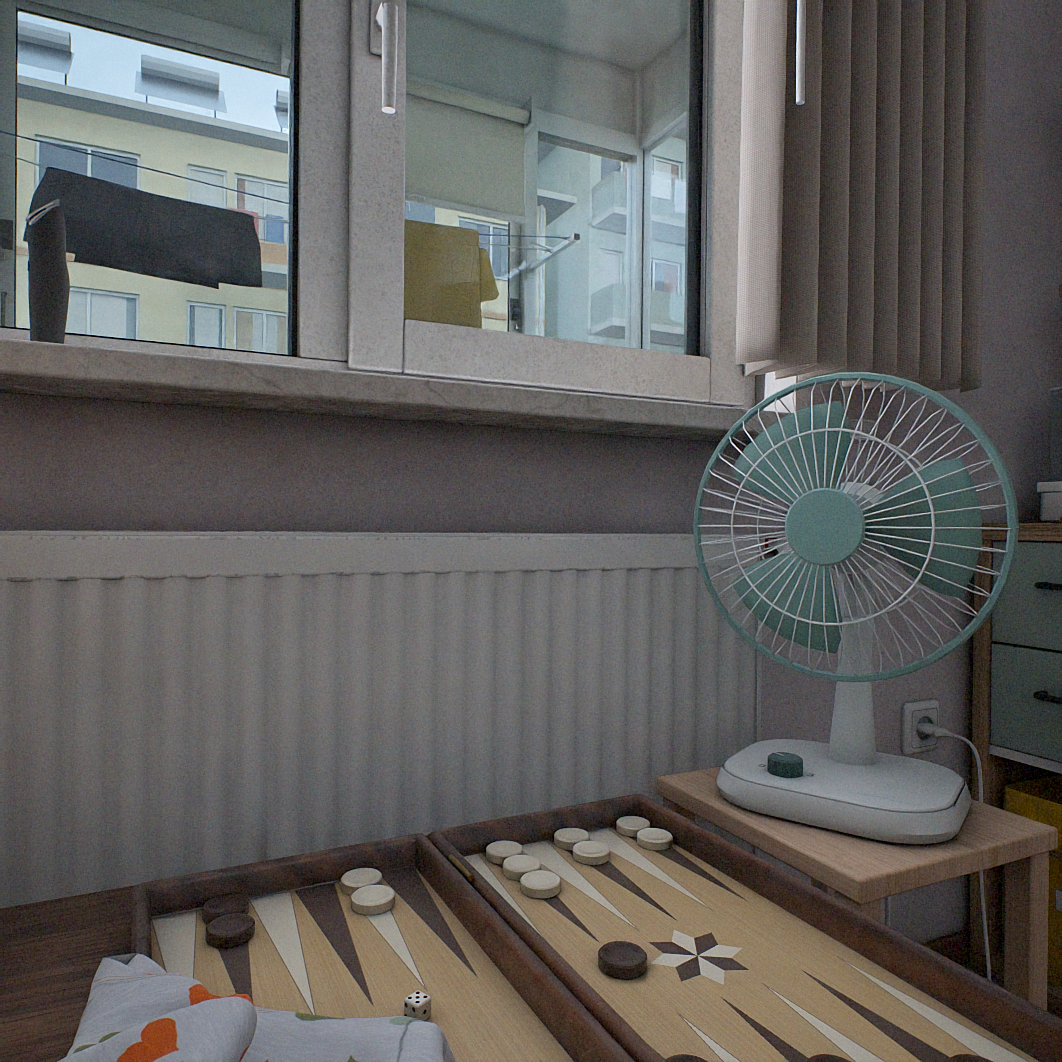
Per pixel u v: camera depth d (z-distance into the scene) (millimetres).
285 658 731
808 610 1184
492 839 672
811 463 1184
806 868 642
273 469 844
